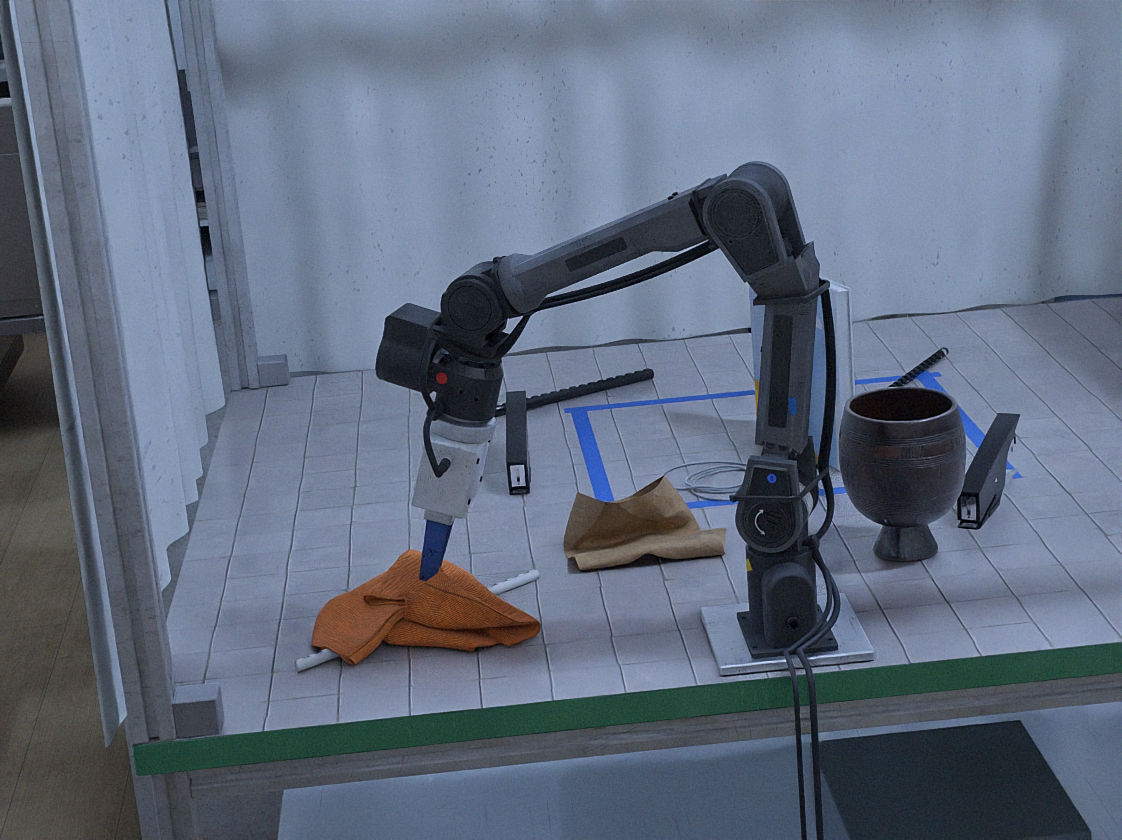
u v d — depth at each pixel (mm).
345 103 2908
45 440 5547
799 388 1910
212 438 3131
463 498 2023
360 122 2921
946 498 2129
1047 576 2105
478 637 2058
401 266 2997
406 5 2894
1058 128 3012
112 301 1798
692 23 2914
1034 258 3045
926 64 2963
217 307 3064
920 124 2988
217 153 2871
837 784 2673
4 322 5395
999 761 2697
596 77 2930
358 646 2040
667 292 3017
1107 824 2762
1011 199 3026
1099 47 2977
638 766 3021
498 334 2022
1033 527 2232
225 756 1918
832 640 1962
